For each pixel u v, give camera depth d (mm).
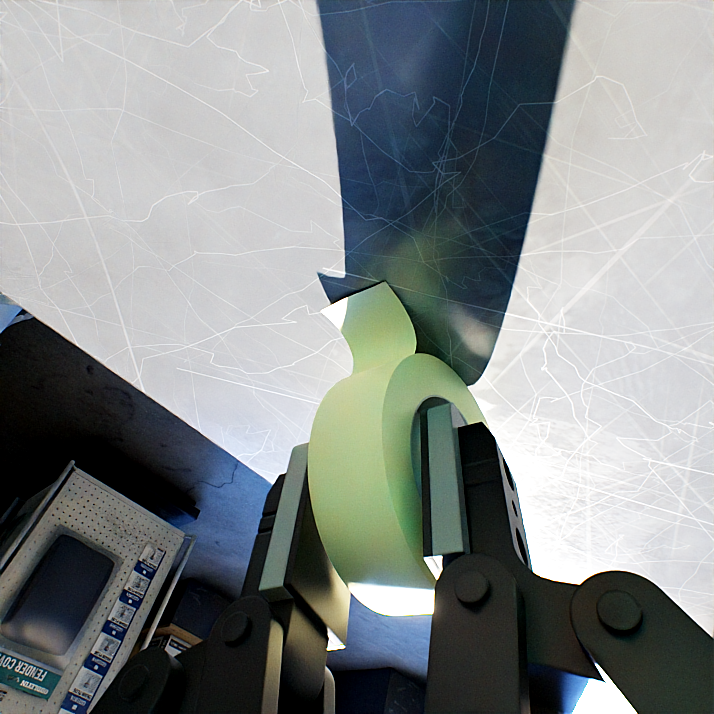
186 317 152
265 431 181
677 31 86
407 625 2818
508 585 81
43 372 2007
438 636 80
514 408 148
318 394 162
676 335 122
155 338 161
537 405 145
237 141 113
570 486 165
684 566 179
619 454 151
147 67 107
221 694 88
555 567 197
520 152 102
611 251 112
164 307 152
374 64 98
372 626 2930
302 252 128
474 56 94
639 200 104
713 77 89
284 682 96
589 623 73
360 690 3334
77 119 119
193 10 99
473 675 74
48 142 124
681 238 107
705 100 91
